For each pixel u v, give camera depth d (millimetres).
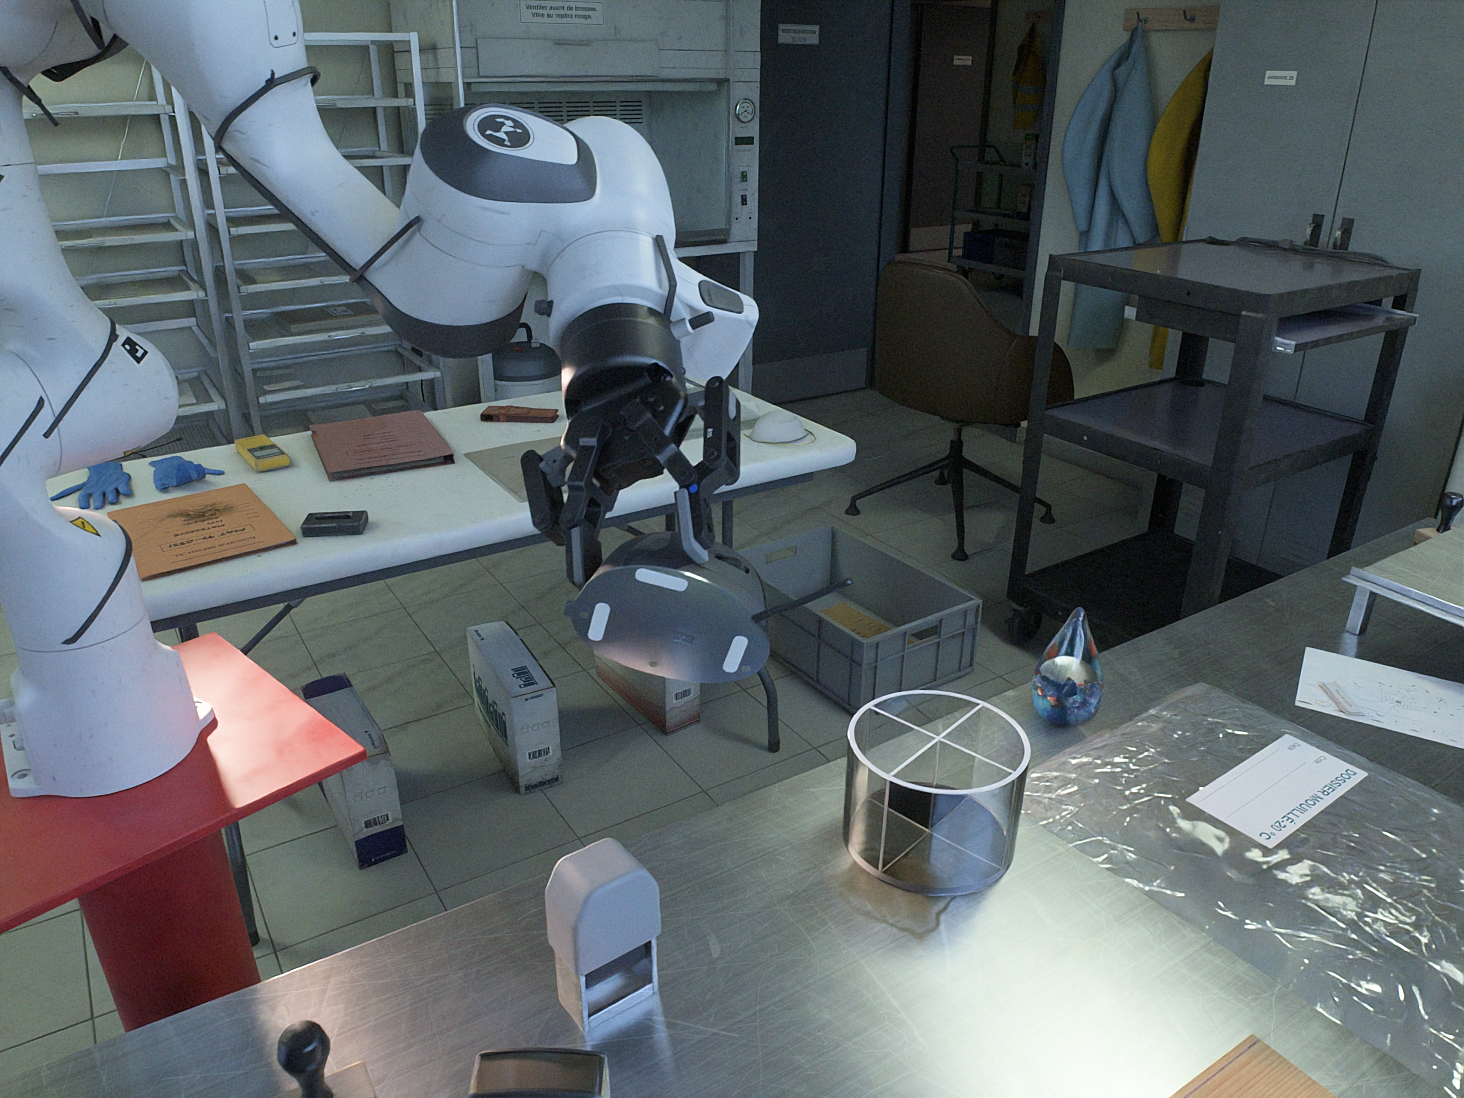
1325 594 1189
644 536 600
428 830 2174
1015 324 6695
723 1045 630
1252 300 2074
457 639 2916
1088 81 3797
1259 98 2824
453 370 4261
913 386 3392
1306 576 1233
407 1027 639
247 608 1647
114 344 850
